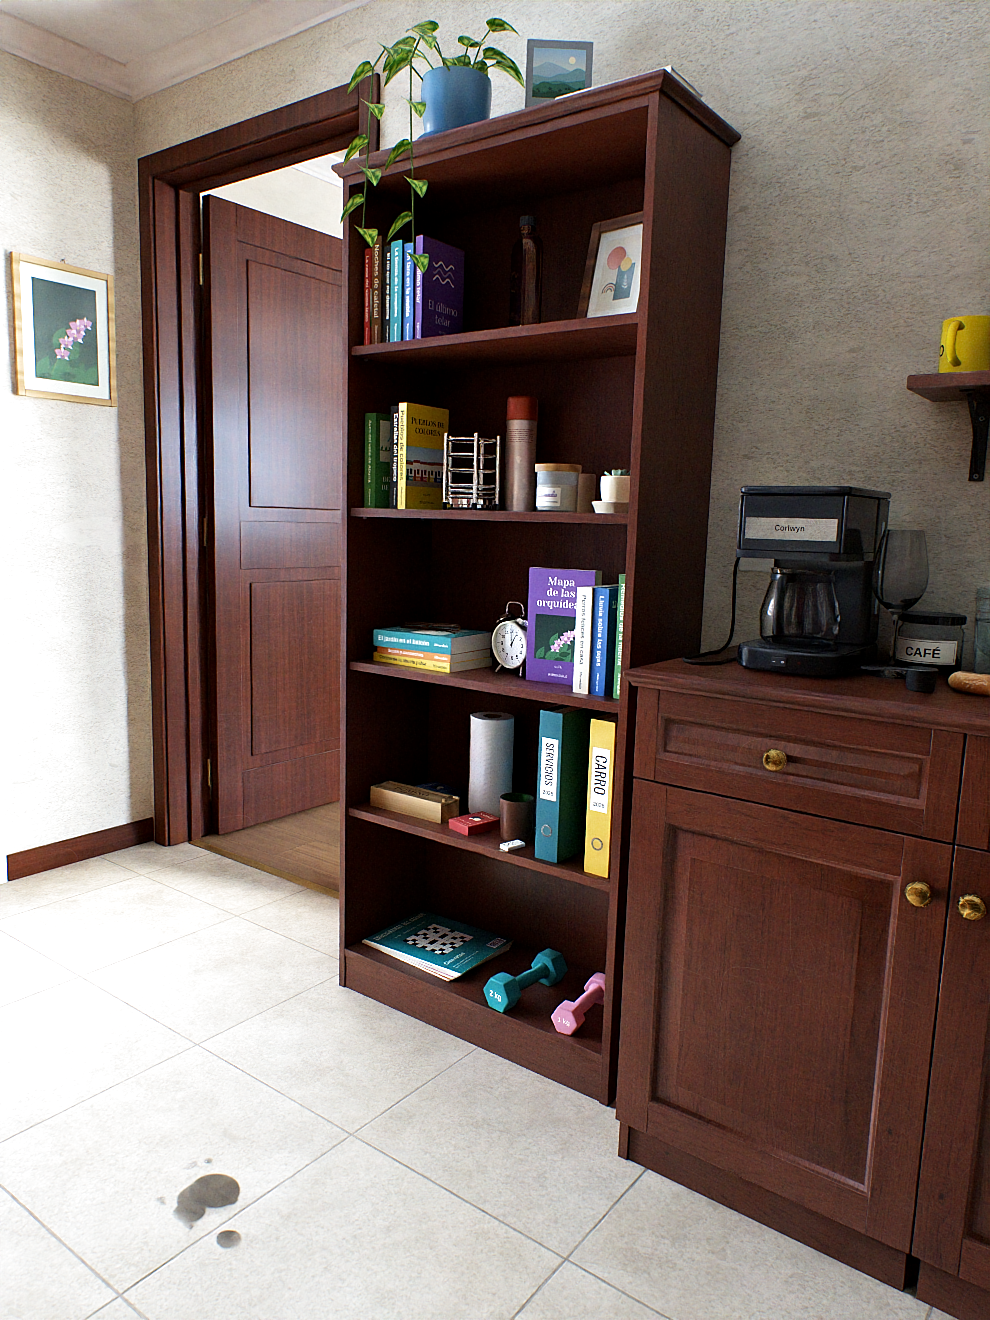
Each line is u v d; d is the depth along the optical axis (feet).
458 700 7.394
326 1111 5.673
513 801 6.497
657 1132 5.089
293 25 7.718
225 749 10.337
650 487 5.343
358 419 6.620
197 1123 5.528
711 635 6.079
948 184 5.002
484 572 7.110
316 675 11.281
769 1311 4.316
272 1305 4.271
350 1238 4.681
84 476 9.194
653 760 4.872
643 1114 5.131
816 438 5.551
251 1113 5.634
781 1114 4.645
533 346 5.965
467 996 6.449
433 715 7.569
